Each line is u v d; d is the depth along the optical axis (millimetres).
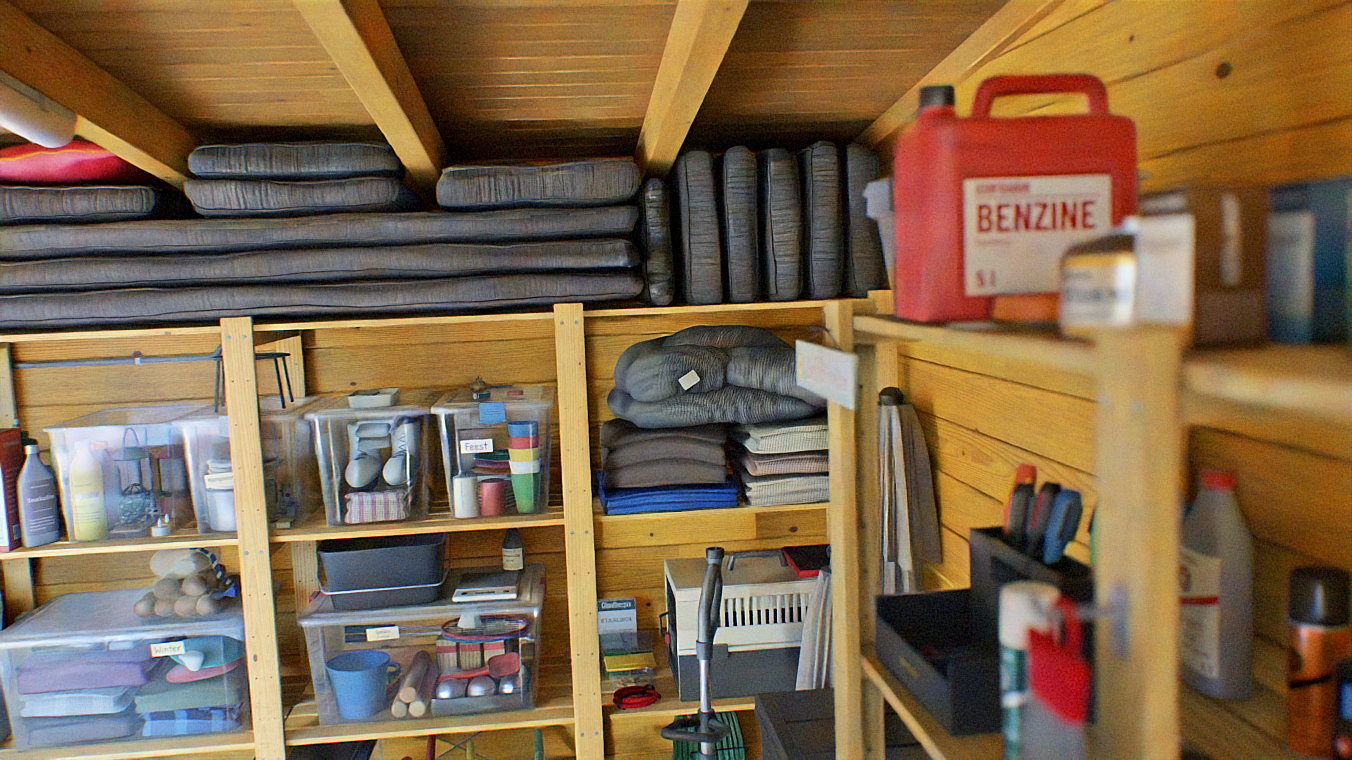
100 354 3020
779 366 2729
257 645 2620
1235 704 1268
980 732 1212
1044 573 1248
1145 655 698
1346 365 627
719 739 2434
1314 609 1103
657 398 2719
